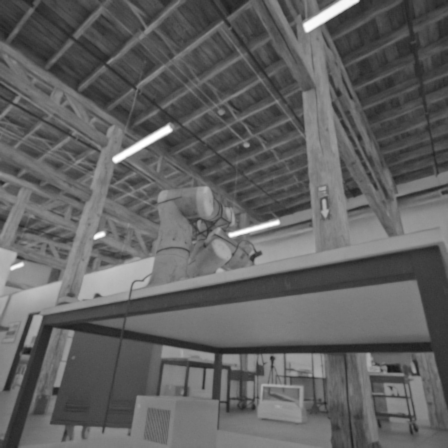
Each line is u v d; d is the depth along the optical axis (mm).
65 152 7835
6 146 4674
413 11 4788
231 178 8871
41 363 1327
